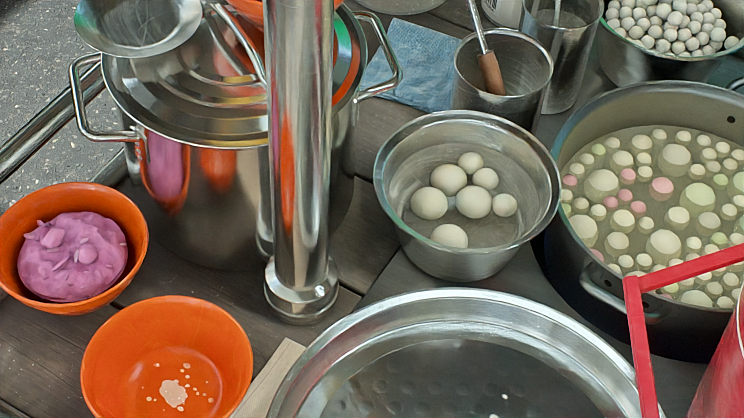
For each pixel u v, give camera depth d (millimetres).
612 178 1134
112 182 1118
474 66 1163
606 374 972
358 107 1006
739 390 792
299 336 1020
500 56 1158
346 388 964
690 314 998
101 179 1115
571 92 1195
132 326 965
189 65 962
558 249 1087
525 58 1147
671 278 900
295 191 889
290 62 779
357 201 1126
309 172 873
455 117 1083
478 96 1083
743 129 1164
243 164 937
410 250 1045
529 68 1151
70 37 2407
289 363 999
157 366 980
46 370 985
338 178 1031
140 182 1018
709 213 1112
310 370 956
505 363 986
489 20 1311
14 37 2399
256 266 1052
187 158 937
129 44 966
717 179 1144
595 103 1137
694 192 1128
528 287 1065
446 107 1201
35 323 1016
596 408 962
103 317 1023
